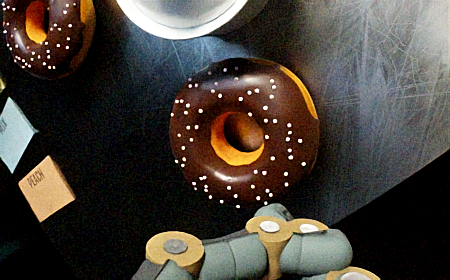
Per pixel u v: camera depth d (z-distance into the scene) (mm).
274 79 202
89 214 339
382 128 207
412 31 192
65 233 363
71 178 343
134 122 296
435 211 935
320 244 86
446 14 181
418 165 198
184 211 285
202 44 258
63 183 347
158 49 276
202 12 186
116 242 327
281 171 201
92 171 328
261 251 85
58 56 277
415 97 196
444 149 190
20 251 991
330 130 223
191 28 195
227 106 215
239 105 209
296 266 85
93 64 309
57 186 353
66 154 342
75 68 295
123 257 326
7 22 299
